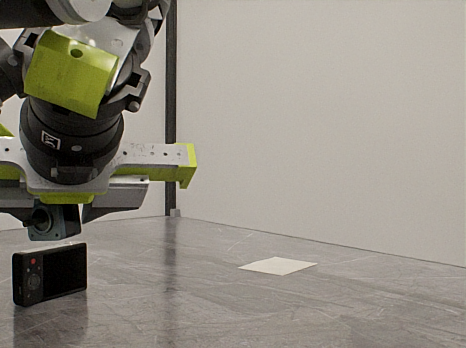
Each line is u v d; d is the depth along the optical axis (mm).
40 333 569
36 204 477
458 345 545
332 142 1069
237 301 691
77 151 363
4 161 390
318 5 1082
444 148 902
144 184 430
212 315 635
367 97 1007
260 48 1203
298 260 929
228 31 1277
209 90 1334
